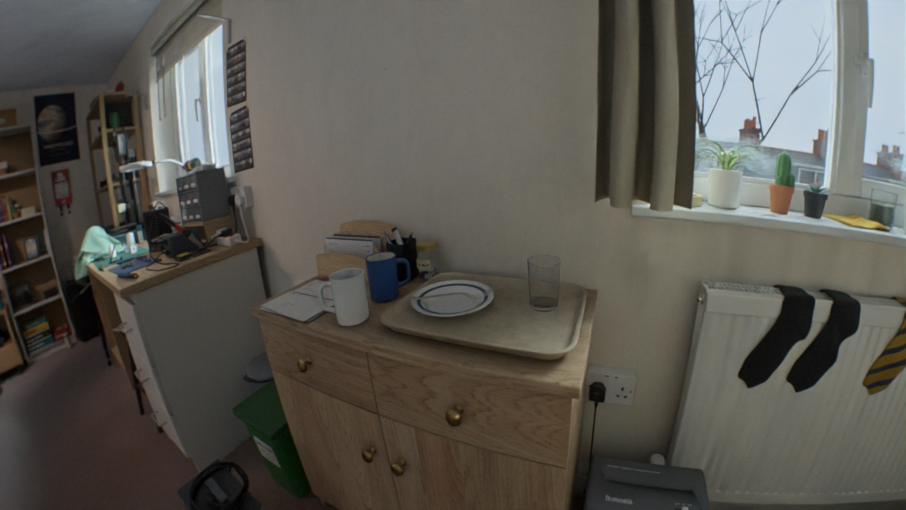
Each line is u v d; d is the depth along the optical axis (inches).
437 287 33.00
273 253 51.53
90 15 38.67
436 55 33.74
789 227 25.42
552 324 27.17
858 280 24.81
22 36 27.32
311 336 28.16
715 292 27.62
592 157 31.58
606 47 25.13
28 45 31.03
